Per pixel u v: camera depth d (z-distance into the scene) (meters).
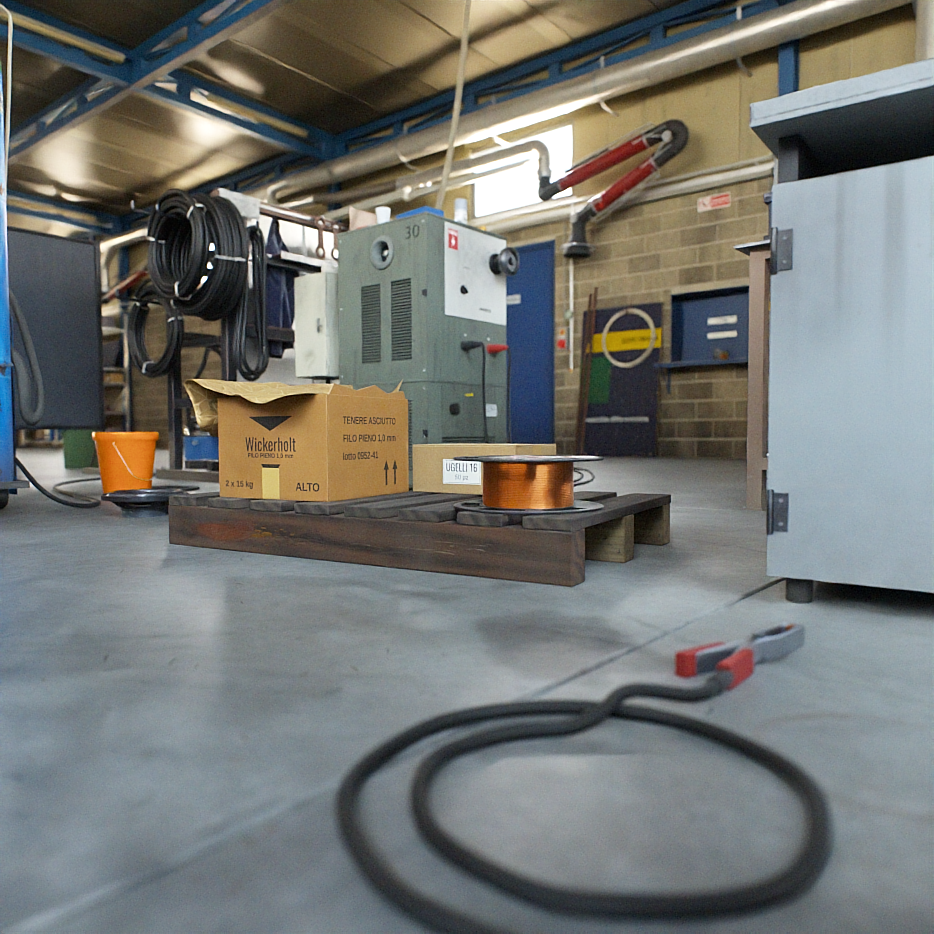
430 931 0.404
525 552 1.355
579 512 1.408
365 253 3.633
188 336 4.503
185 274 3.760
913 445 1.067
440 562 1.448
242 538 1.718
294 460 1.695
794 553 1.164
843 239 1.109
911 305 1.063
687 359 8.273
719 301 8.026
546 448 1.923
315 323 3.873
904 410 1.072
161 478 4.547
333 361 3.864
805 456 1.150
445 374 3.502
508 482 1.451
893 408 1.080
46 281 4.805
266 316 4.099
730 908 0.412
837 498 1.127
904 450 1.074
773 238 1.157
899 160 1.291
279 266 4.341
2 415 2.442
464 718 0.689
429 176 9.579
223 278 3.773
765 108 1.135
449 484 1.891
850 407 1.112
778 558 1.177
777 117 1.125
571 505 1.492
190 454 5.596
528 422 9.358
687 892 0.419
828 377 1.128
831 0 6.547
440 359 3.473
